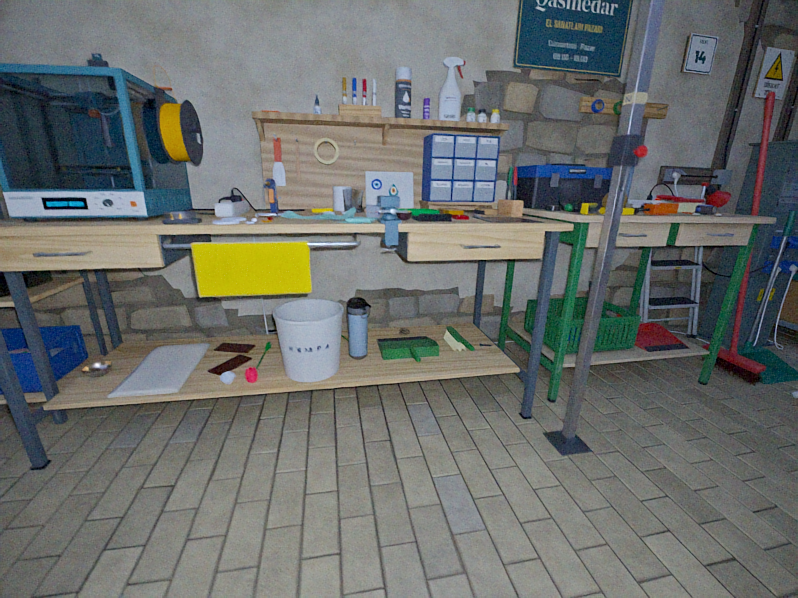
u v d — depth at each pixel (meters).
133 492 1.044
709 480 1.118
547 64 1.684
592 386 1.660
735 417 1.436
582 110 1.780
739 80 1.896
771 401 1.548
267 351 1.536
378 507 1.017
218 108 1.516
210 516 0.976
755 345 2.101
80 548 0.875
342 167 1.537
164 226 0.935
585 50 1.695
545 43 1.653
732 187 2.125
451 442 1.285
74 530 0.921
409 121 1.411
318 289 1.853
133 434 1.287
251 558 0.867
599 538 0.930
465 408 1.482
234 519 0.969
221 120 1.533
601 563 0.866
